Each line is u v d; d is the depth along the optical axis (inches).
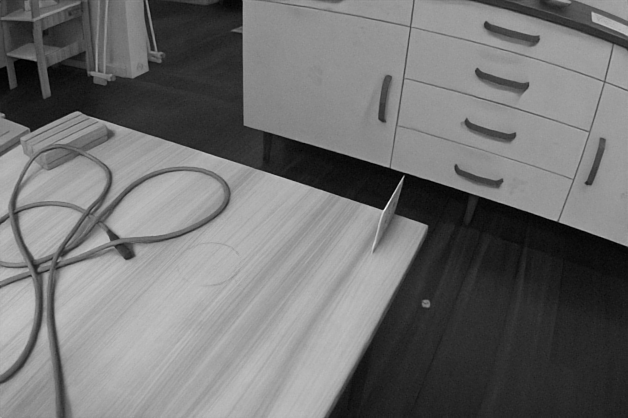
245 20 65.84
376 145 66.94
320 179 77.09
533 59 51.33
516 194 60.90
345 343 16.52
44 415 13.11
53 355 14.76
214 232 20.85
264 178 24.38
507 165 59.53
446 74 57.29
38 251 19.09
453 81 57.34
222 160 25.55
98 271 18.48
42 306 16.72
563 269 62.73
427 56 57.21
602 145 51.20
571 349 51.45
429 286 59.34
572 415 44.14
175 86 104.17
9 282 17.33
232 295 18.02
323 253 20.17
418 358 50.52
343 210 22.60
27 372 14.29
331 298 18.18
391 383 47.88
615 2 56.51
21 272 18.00
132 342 15.90
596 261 64.30
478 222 70.35
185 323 16.78
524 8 48.38
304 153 83.26
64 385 14.15
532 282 60.51
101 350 15.48
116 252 19.44
